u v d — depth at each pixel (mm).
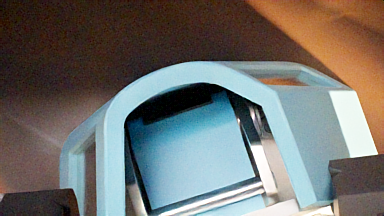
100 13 191
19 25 191
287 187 168
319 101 143
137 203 126
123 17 191
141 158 132
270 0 191
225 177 131
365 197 121
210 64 113
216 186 131
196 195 129
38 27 191
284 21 191
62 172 181
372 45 191
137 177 131
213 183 131
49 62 191
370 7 191
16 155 191
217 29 191
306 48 191
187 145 132
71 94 191
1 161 191
